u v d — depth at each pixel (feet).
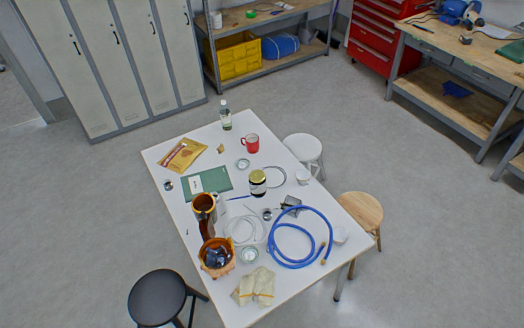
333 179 9.247
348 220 5.460
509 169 8.549
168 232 8.193
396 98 11.774
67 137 10.780
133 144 10.461
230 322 4.396
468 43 8.687
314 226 5.399
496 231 7.962
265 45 12.902
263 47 12.938
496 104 10.059
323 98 11.881
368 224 6.455
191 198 5.823
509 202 8.539
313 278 4.790
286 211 5.286
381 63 11.818
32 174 9.669
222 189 5.947
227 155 6.583
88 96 9.479
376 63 12.027
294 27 14.406
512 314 6.636
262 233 5.334
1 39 9.210
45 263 7.682
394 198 8.735
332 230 5.027
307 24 13.513
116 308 6.928
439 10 9.751
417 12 10.420
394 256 7.591
